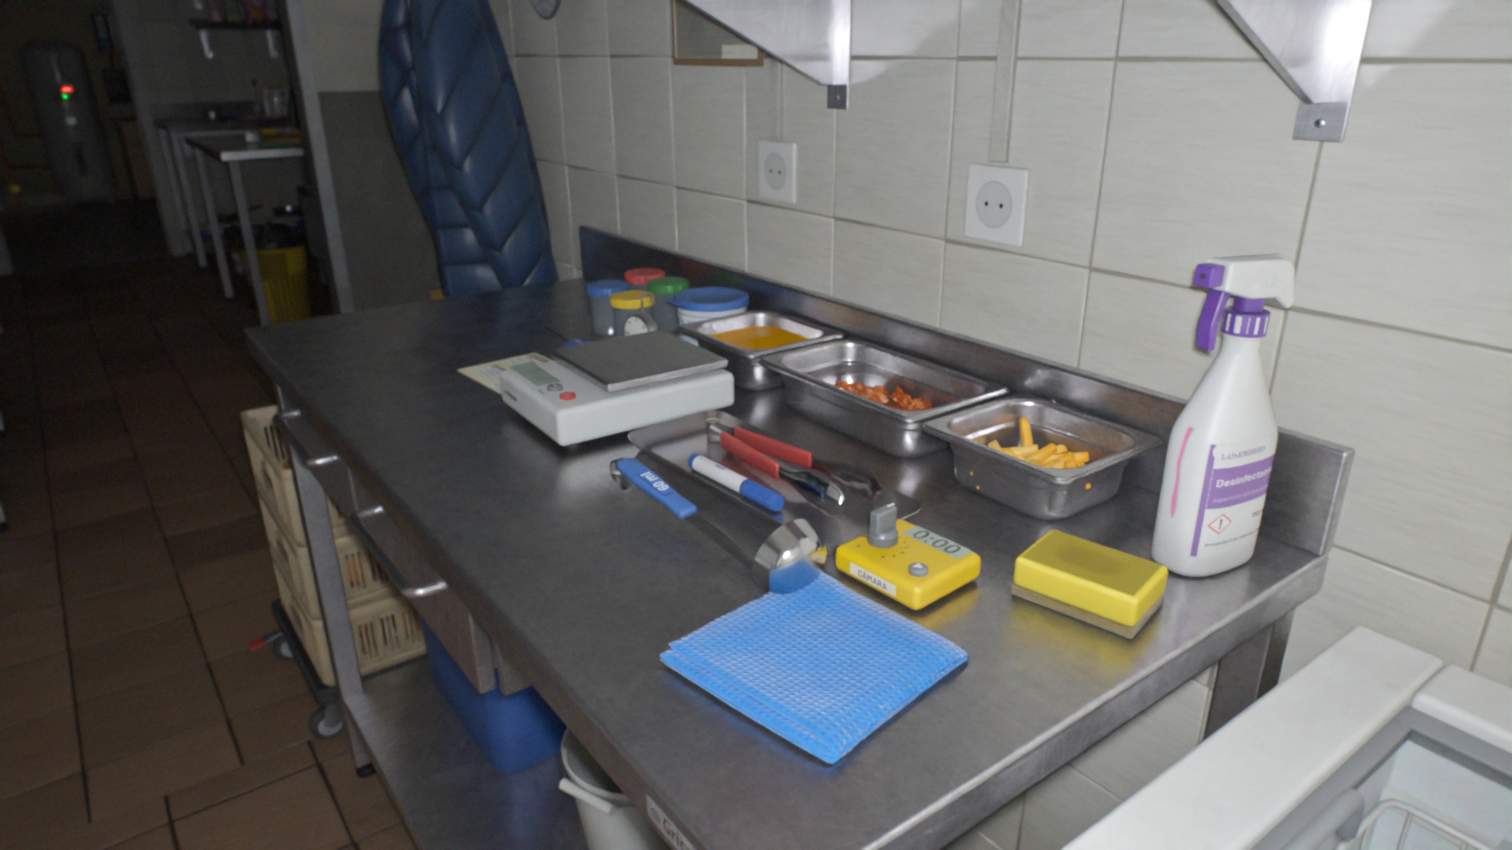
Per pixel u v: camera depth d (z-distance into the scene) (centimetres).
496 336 147.5
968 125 106.9
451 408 117.8
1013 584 78.5
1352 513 83.1
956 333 112.0
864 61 117.5
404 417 115.0
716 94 143.7
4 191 870.8
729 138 143.6
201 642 227.7
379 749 164.2
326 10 281.4
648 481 90.3
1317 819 53.8
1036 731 61.6
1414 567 80.0
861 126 120.5
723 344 120.6
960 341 110.2
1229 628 74.2
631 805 125.8
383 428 111.7
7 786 182.9
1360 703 67.2
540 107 192.5
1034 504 87.6
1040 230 102.4
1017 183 102.8
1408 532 79.8
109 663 219.7
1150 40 87.9
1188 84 86.0
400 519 94.7
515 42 194.8
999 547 84.4
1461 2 68.8
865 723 61.2
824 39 117.9
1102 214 96.0
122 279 592.2
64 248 686.2
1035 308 105.3
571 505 92.6
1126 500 93.0
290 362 135.6
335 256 302.8
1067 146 97.4
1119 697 66.0
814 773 58.1
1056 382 100.6
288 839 170.5
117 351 449.0
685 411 111.5
